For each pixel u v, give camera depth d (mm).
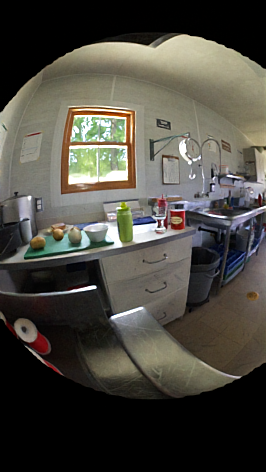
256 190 3078
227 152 2078
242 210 1560
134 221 1062
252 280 1373
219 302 1164
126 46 404
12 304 95
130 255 655
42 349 60
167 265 788
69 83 693
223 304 1119
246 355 382
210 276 967
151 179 1384
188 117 1530
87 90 842
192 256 1317
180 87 1260
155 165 1384
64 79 627
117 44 331
